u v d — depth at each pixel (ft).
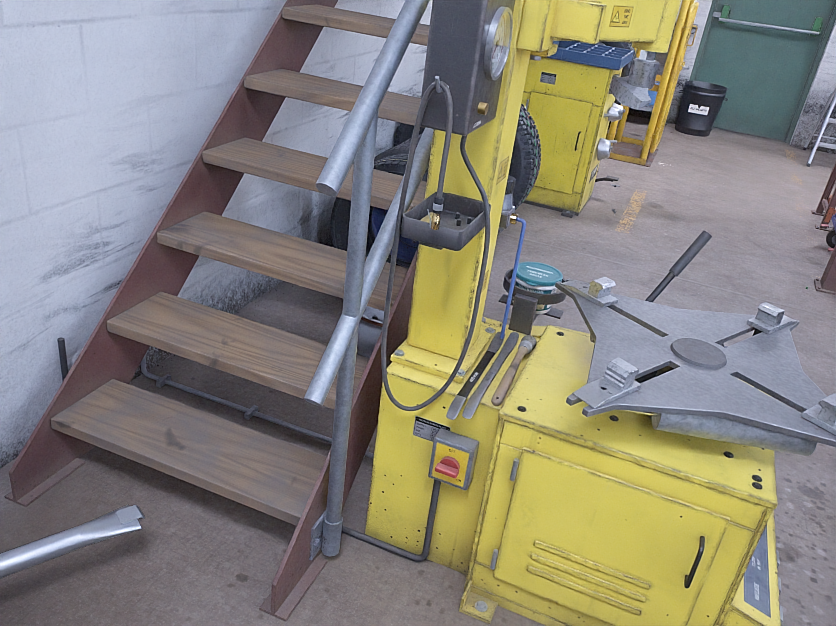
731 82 23.569
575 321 10.622
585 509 5.208
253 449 6.310
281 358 6.461
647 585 5.242
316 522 5.872
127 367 7.153
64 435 6.606
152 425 6.434
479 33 4.150
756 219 16.006
